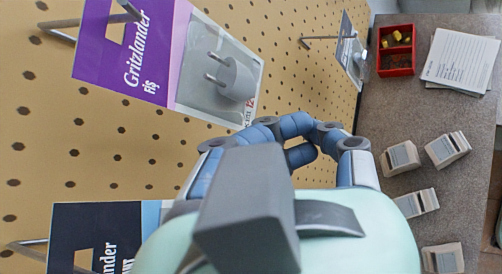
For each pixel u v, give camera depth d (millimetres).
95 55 119
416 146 615
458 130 598
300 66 399
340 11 488
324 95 483
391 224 79
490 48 571
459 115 598
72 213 118
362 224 72
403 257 73
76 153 165
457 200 594
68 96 157
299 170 440
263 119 135
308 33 404
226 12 260
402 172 620
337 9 476
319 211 64
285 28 352
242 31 284
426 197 553
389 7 804
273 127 134
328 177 545
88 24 114
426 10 910
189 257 51
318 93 462
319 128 155
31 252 131
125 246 145
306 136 165
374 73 641
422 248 588
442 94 607
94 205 127
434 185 605
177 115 229
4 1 125
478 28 595
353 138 142
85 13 112
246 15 286
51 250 112
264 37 318
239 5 274
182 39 162
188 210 72
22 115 138
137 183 204
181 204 74
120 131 188
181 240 57
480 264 1446
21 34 133
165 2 147
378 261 66
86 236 125
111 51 125
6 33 128
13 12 129
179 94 167
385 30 616
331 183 562
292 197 63
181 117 233
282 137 142
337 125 161
